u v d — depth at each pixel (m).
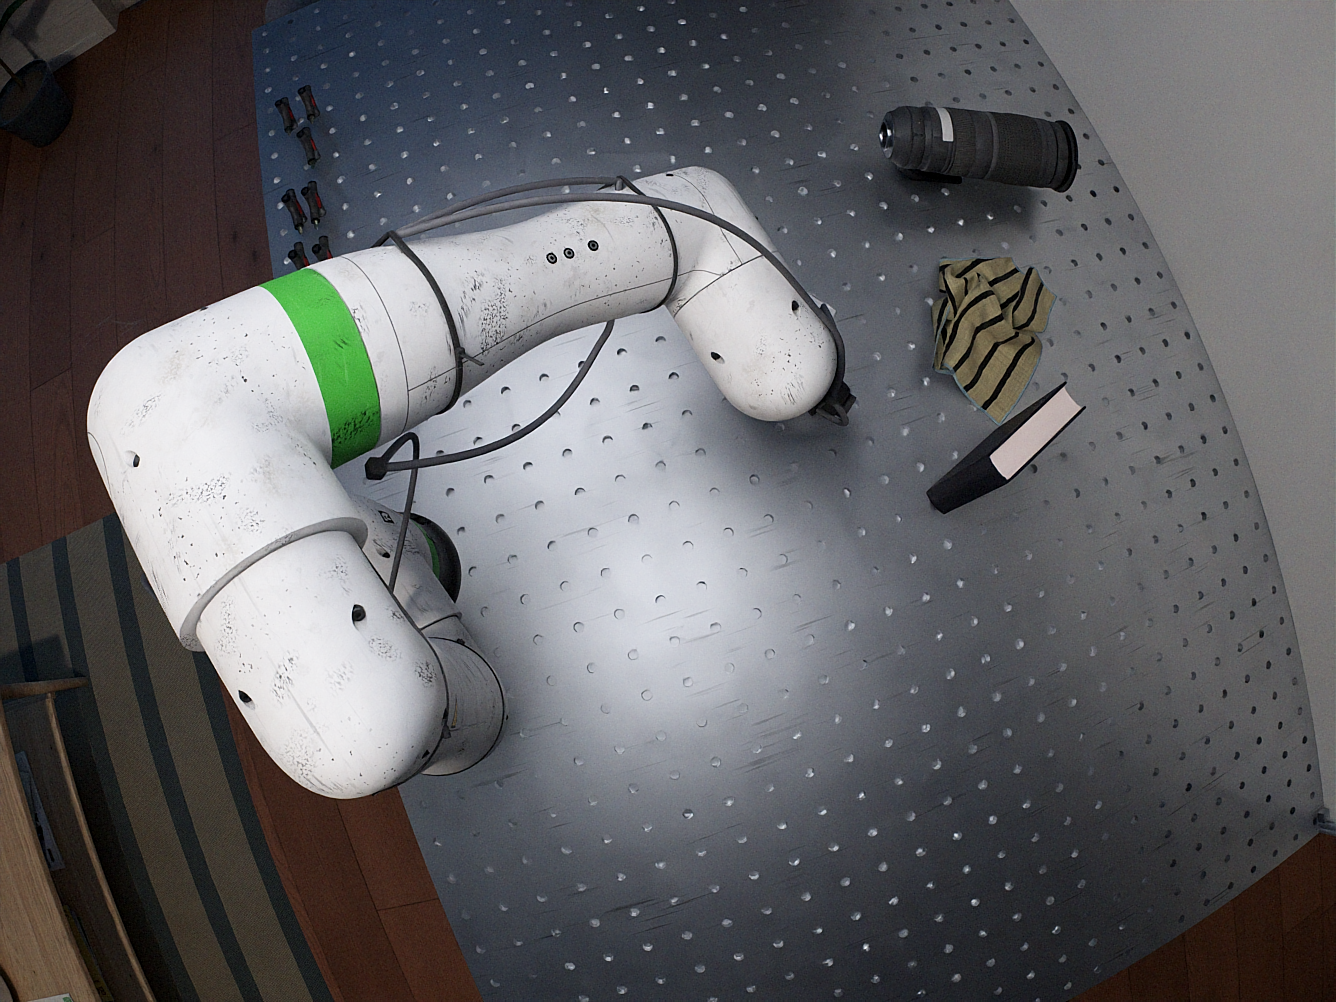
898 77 1.118
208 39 2.102
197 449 0.362
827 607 0.992
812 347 0.627
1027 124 0.956
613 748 0.966
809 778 0.959
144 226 1.983
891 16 1.141
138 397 0.363
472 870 0.940
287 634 0.355
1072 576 1.000
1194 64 0.814
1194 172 0.919
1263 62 0.686
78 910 1.500
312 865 1.706
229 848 1.704
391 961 1.668
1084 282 1.063
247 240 1.964
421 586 0.778
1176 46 0.830
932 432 1.026
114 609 1.799
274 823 1.722
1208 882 0.918
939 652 0.982
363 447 0.472
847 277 1.061
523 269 0.520
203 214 1.983
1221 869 0.920
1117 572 0.995
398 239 0.474
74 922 1.478
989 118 0.960
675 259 0.599
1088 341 1.048
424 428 1.030
